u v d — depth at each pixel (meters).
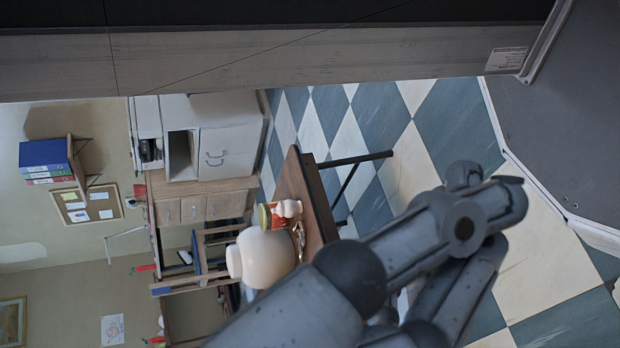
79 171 3.410
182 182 3.174
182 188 3.150
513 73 0.599
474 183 0.176
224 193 3.199
